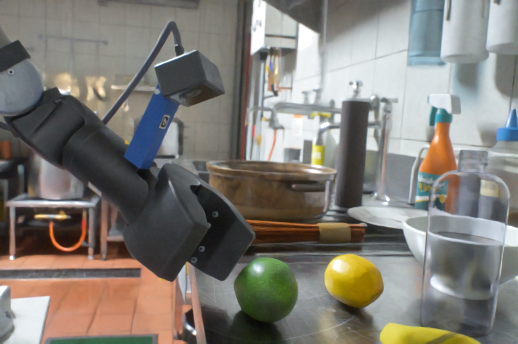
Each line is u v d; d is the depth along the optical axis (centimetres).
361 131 95.9
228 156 390.4
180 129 328.2
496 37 74.9
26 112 45.6
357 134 95.8
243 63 383.8
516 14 72.4
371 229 82.5
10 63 43.7
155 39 368.0
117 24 361.2
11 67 43.9
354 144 96.0
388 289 52.0
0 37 44.2
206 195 48.2
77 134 46.4
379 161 116.5
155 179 44.3
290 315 43.5
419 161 115.0
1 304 50.1
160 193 42.0
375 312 45.3
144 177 45.9
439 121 92.5
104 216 309.9
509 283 56.5
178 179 43.5
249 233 46.3
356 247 69.5
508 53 79.5
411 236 51.8
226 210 47.5
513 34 72.8
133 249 41.4
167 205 40.4
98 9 357.3
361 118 95.5
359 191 97.6
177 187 41.2
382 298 49.1
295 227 68.1
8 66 43.6
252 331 39.7
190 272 61.1
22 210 332.0
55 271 292.5
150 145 44.0
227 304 45.2
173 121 322.8
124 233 44.6
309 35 213.4
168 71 41.3
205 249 47.7
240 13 378.5
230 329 39.9
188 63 40.9
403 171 122.6
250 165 103.0
